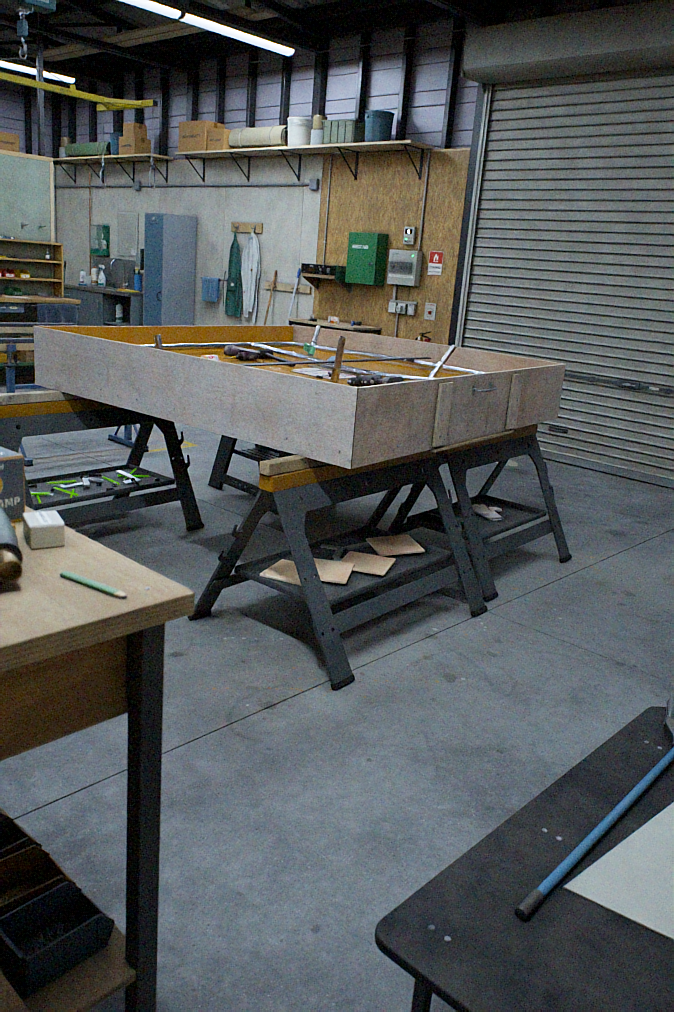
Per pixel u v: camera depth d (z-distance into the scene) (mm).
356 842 2063
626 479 6270
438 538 4499
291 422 2952
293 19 7485
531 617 3538
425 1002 1417
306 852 2013
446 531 3519
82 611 1124
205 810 2136
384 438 2944
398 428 3005
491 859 1567
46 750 2335
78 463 5447
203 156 8999
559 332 6535
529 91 6403
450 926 1397
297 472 2906
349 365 4786
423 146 7037
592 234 6231
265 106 8540
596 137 6100
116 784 2211
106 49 8338
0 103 10651
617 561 4359
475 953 1346
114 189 10413
